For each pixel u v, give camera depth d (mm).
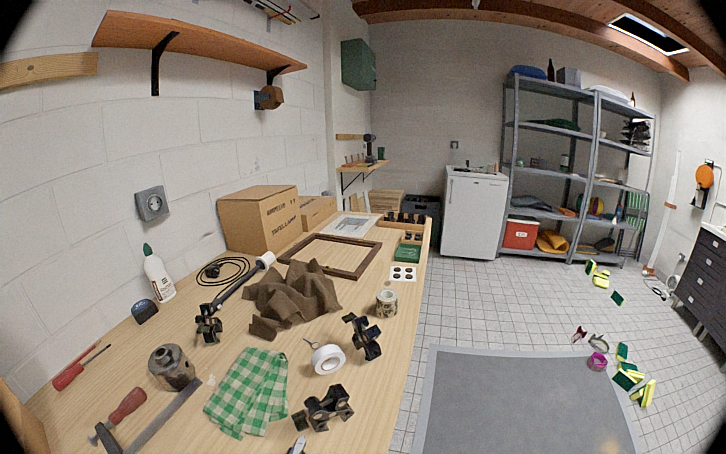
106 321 340
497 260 2082
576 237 1759
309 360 376
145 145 436
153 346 343
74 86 182
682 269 914
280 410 271
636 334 854
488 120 2027
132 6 218
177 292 536
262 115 891
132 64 313
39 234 171
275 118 979
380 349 370
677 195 1016
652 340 734
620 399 541
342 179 1694
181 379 269
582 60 1343
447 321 1401
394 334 436
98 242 334
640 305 1074
